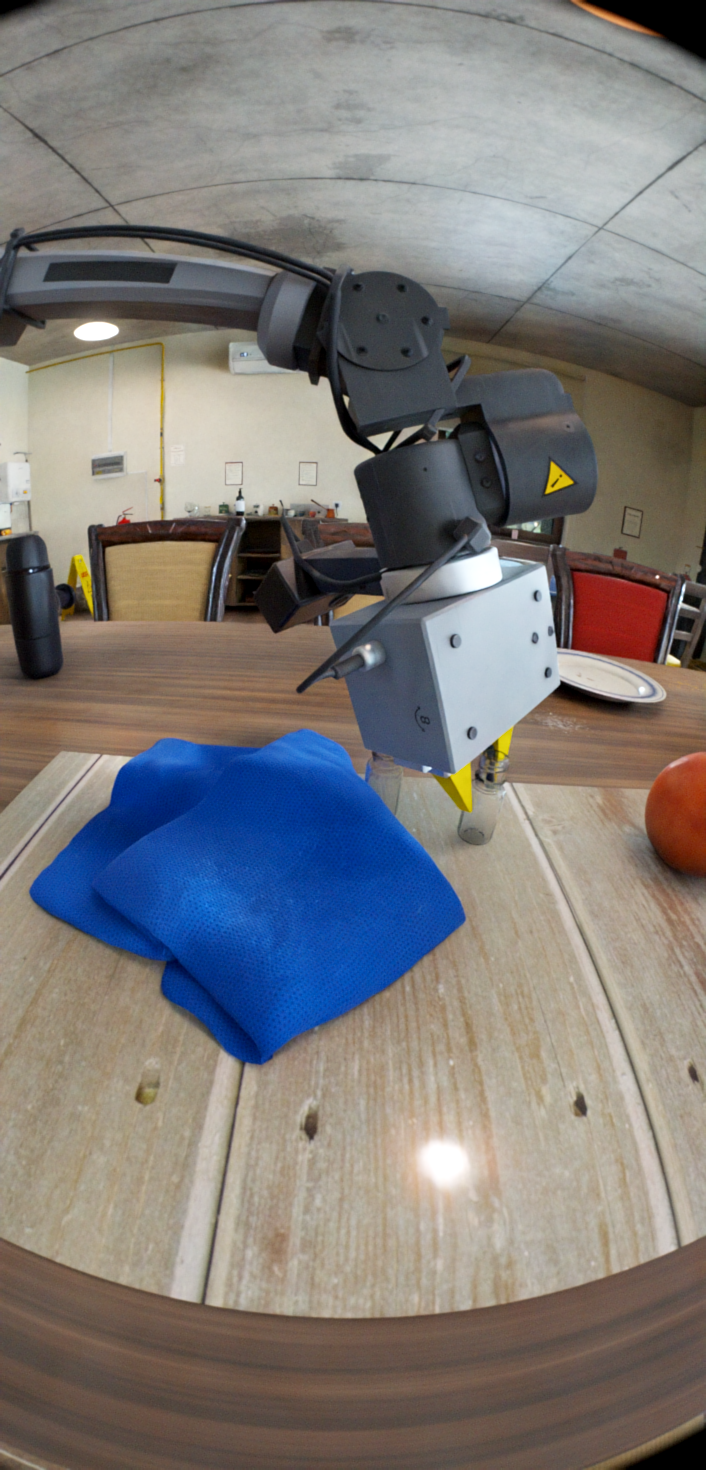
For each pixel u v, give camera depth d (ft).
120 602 3.879
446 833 0.920
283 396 11.516
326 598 0.943
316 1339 0.193
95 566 3.788
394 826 0.773
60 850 0.820
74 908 0.659
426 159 2.880
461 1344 0.172
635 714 1.562
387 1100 0.452
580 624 3.907
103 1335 0.166
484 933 0.688
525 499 0.575
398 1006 0.575
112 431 12.160
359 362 0.494
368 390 0.518
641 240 3.227
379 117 2.076
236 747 1.202
